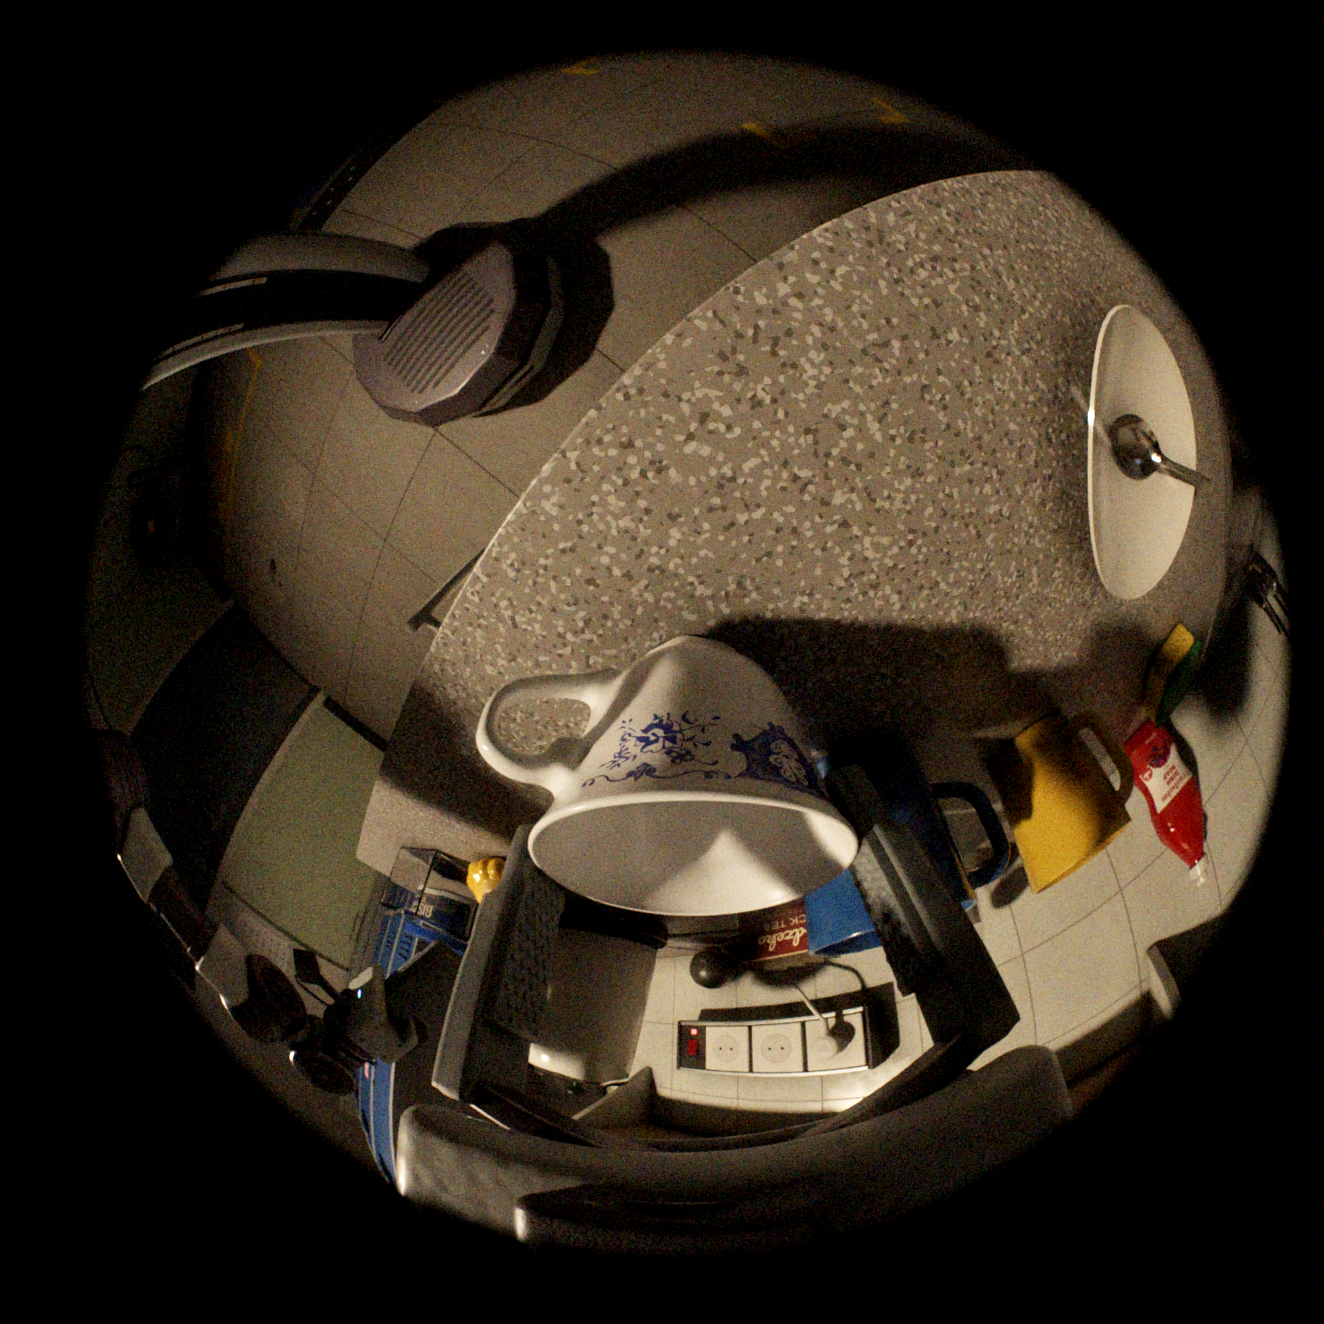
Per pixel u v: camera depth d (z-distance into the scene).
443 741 0.184
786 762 0.079
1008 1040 0.143
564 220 0.469
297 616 1.188
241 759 0.902
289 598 1.125
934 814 0.135
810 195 0.401
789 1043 0.313
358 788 1.422
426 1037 0.153
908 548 0.114
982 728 0.173
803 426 0.093
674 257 0.567
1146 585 0.088
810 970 0.421
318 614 1.186
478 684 0.156
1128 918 0.121
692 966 0.485
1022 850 0.148
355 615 1.196
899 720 0.166
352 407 0.710
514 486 0.940
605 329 0.691
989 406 0.079
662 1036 0.470
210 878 0.421
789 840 0.113
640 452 0.100
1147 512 0.076
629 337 0.707
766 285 0.068
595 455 0.100
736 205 0.452
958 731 0.173
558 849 0.096
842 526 0.111
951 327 0.066
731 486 0.106
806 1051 0.296
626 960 0.316
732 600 0.129
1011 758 0.176
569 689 0.107
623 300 0.643
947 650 0.140
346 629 1.237
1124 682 0.153
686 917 0.378
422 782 0.216
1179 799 0.108
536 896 0.085
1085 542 0.101
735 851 0.125
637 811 0.133
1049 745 0.154
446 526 1.000
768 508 0.109
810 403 0.089
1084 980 0.120
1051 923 0.216
